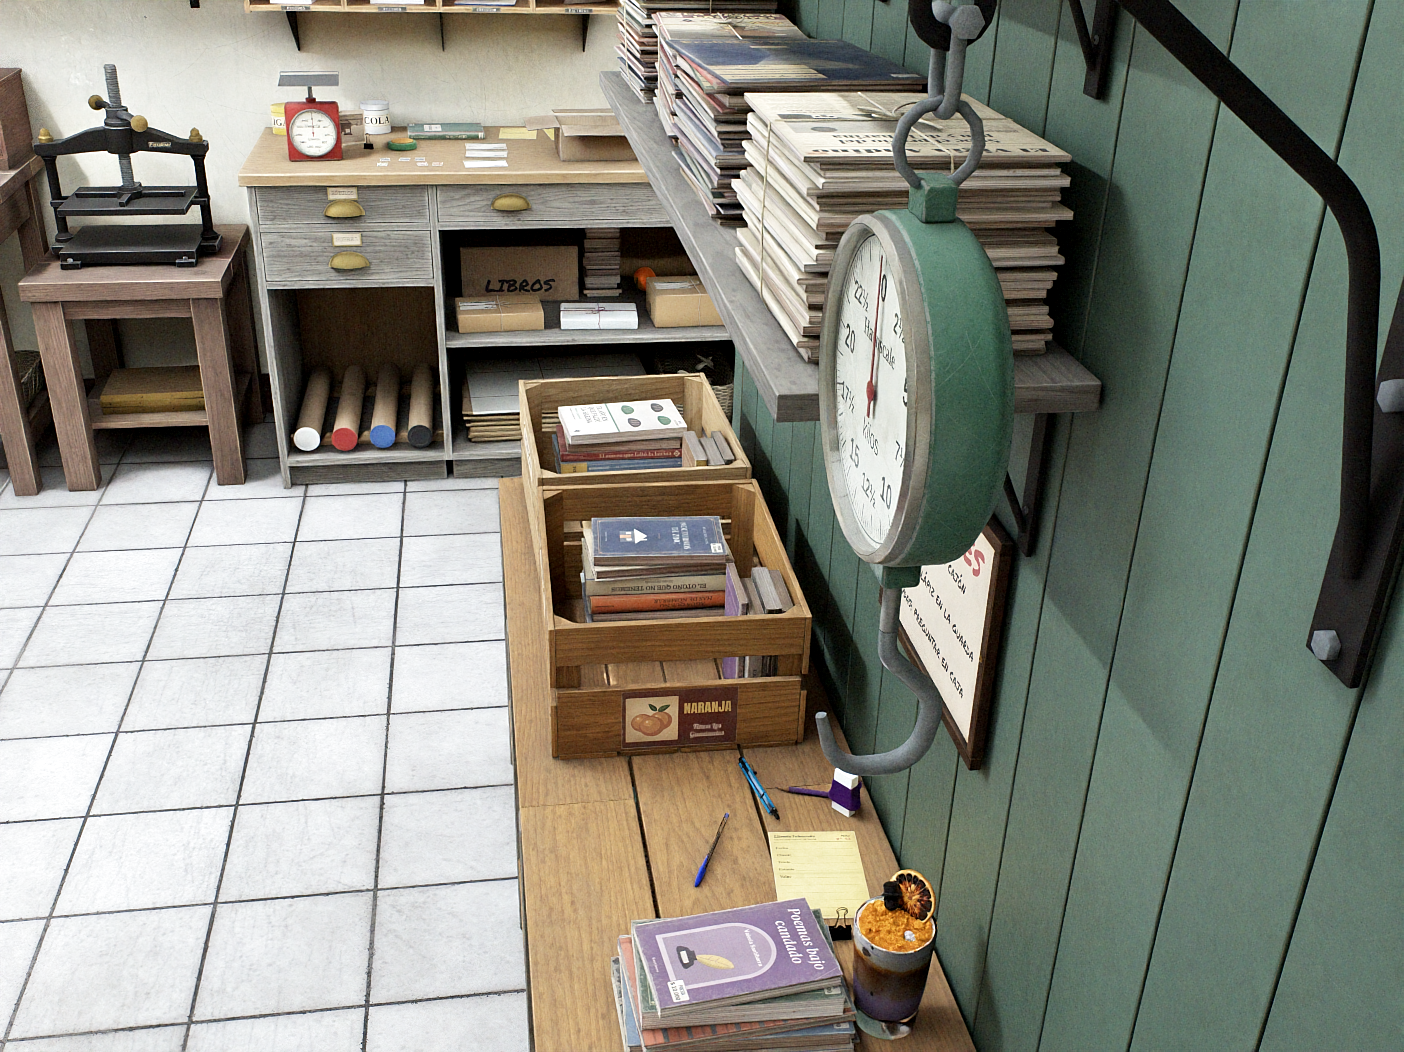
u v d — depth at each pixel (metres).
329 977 2.357
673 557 2.015
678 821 1.750
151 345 4.378
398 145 3.882
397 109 4.170
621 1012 1.428
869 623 1.791
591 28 4.152
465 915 2.499
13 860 2.594
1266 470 0.861
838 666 1.965
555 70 4.191
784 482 2.263
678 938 1.419
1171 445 0.979
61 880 2.550
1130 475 1.044
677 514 2.174
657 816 1.758
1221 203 0.898
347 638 3.318
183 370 4.214
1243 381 0.882
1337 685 0.799
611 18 4.148
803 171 1.066
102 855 2.614
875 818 1.766
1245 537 0.890
